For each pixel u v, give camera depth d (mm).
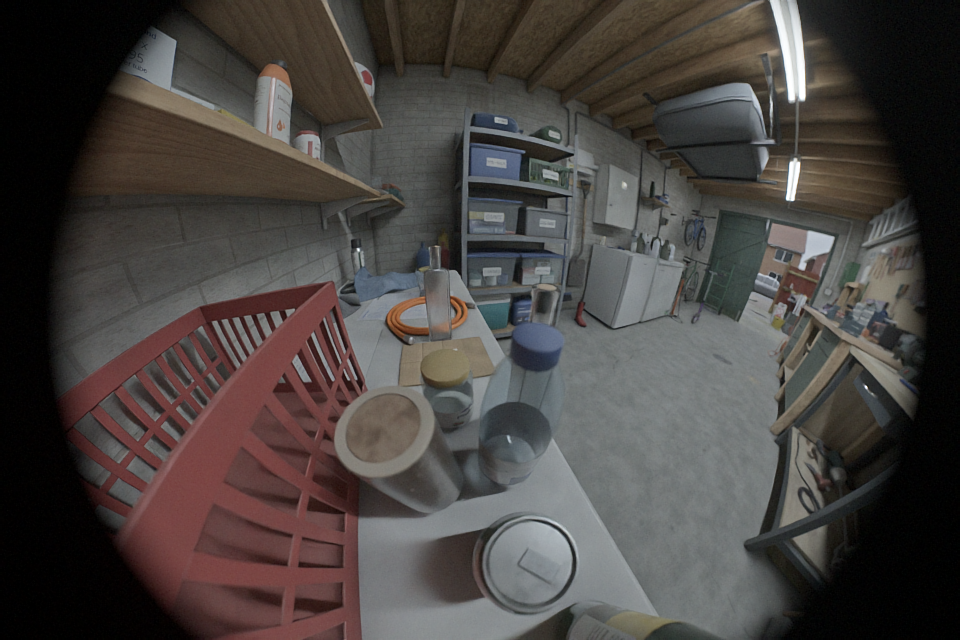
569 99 1122
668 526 328
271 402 76
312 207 540
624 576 59
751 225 1506
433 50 716
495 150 1065
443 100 1078
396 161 1240
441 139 1250
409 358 375
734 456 440
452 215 1573
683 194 2147
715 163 739
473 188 1494
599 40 479
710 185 1808
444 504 118
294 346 115
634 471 616
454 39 566
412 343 416
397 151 1202
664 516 373
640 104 987
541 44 638
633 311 1852
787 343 807
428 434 95
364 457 78
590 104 1274
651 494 484
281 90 114
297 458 147
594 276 2073
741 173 630
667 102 604
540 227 1381
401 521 123
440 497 109
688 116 533
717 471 428
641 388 1121
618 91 925
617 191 1625
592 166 1530
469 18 452
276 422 180
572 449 803
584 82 908
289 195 342
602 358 1479
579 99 1239
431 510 114
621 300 1723
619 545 338
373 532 105
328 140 532
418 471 82
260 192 234
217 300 182
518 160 1132
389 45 585
